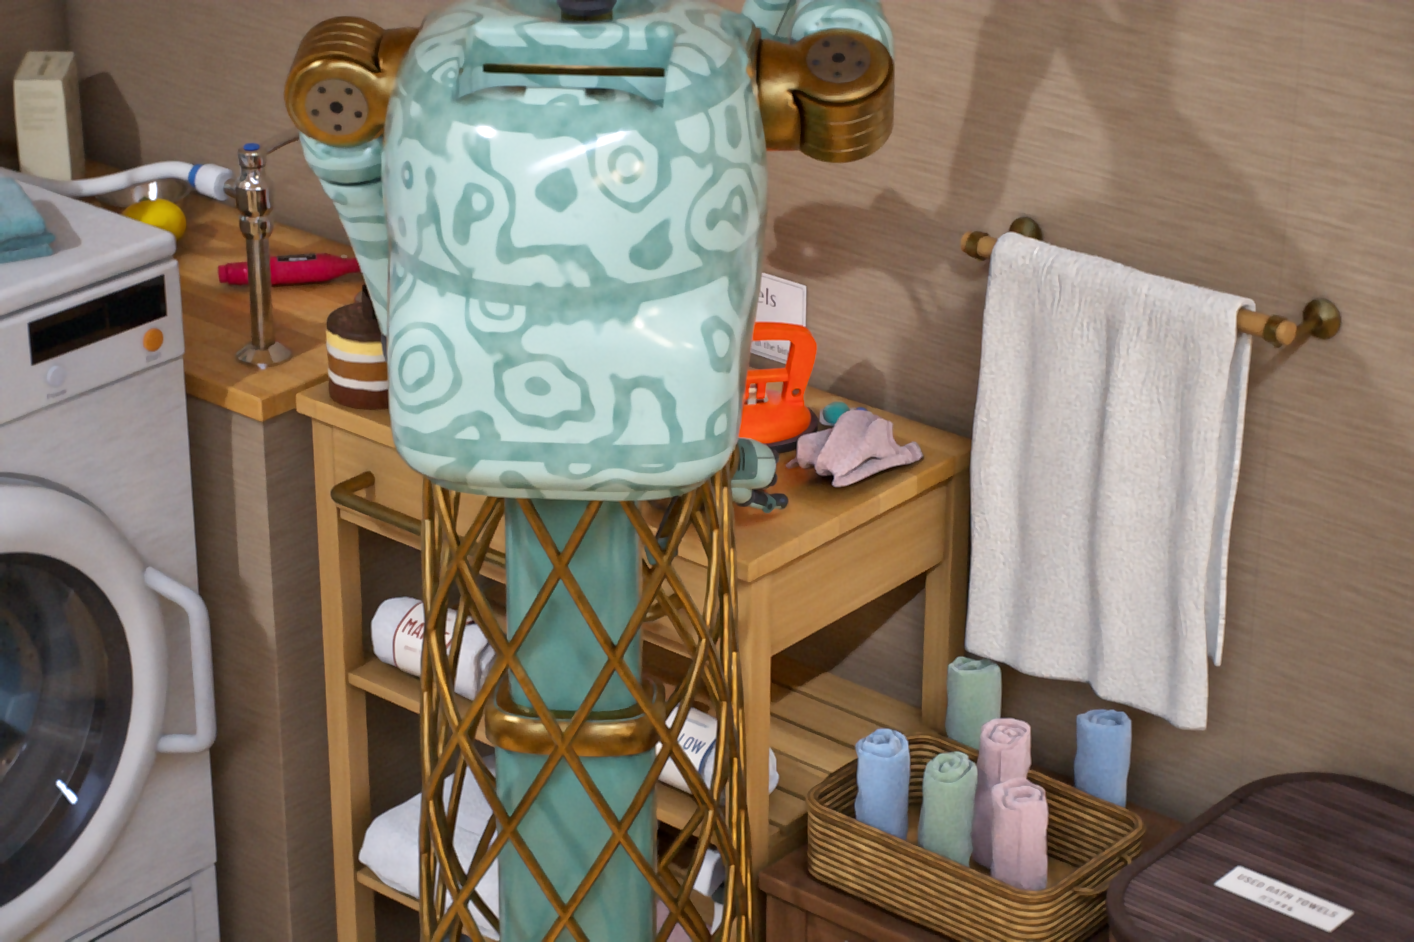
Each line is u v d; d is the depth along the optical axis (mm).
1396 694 2864
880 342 3115
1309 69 2719
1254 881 2738
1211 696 2995
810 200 3115
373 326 3106
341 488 3105
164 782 3315
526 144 2302
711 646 2513
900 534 3022
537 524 2433
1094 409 2866
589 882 2554
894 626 3222
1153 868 2758
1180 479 2829
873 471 2966
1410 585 2818
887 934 2875
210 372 3251
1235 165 2795
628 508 2424
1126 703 2946
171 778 3321
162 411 3171
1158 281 2788
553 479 2402
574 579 2453
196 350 3300
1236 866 2762
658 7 2508
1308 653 2910
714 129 2351
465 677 3188
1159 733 3049
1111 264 2819
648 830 2605
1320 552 2867
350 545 3221
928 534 3057
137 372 3128
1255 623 2937
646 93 2433
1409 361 2747
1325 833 2810
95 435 3115
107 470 3139
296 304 3409
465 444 2392
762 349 3215
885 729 2916
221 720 3417
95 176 3749
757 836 2971
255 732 3385
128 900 3324
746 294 2424
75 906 3270
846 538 2957
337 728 3301
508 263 2326
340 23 2556
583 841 2593
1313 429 2830
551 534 2497
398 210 2386
